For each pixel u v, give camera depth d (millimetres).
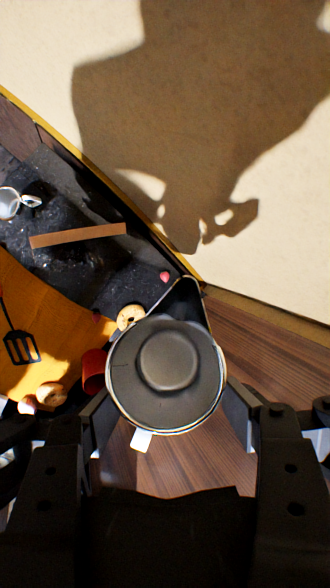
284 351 202
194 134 129
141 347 152
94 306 405
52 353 388
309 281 163
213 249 298
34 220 320
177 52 68
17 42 93
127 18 54
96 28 67
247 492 104
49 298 363
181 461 188
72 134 261
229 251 262
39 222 325
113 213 378
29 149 484
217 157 136
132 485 194
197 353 140
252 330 267
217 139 119
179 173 193
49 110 222
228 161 131
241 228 196
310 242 126
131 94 124
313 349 169
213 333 329
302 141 70
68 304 381
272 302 279
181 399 106
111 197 398
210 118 105
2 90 205
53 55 106
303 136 67
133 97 127
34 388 385
